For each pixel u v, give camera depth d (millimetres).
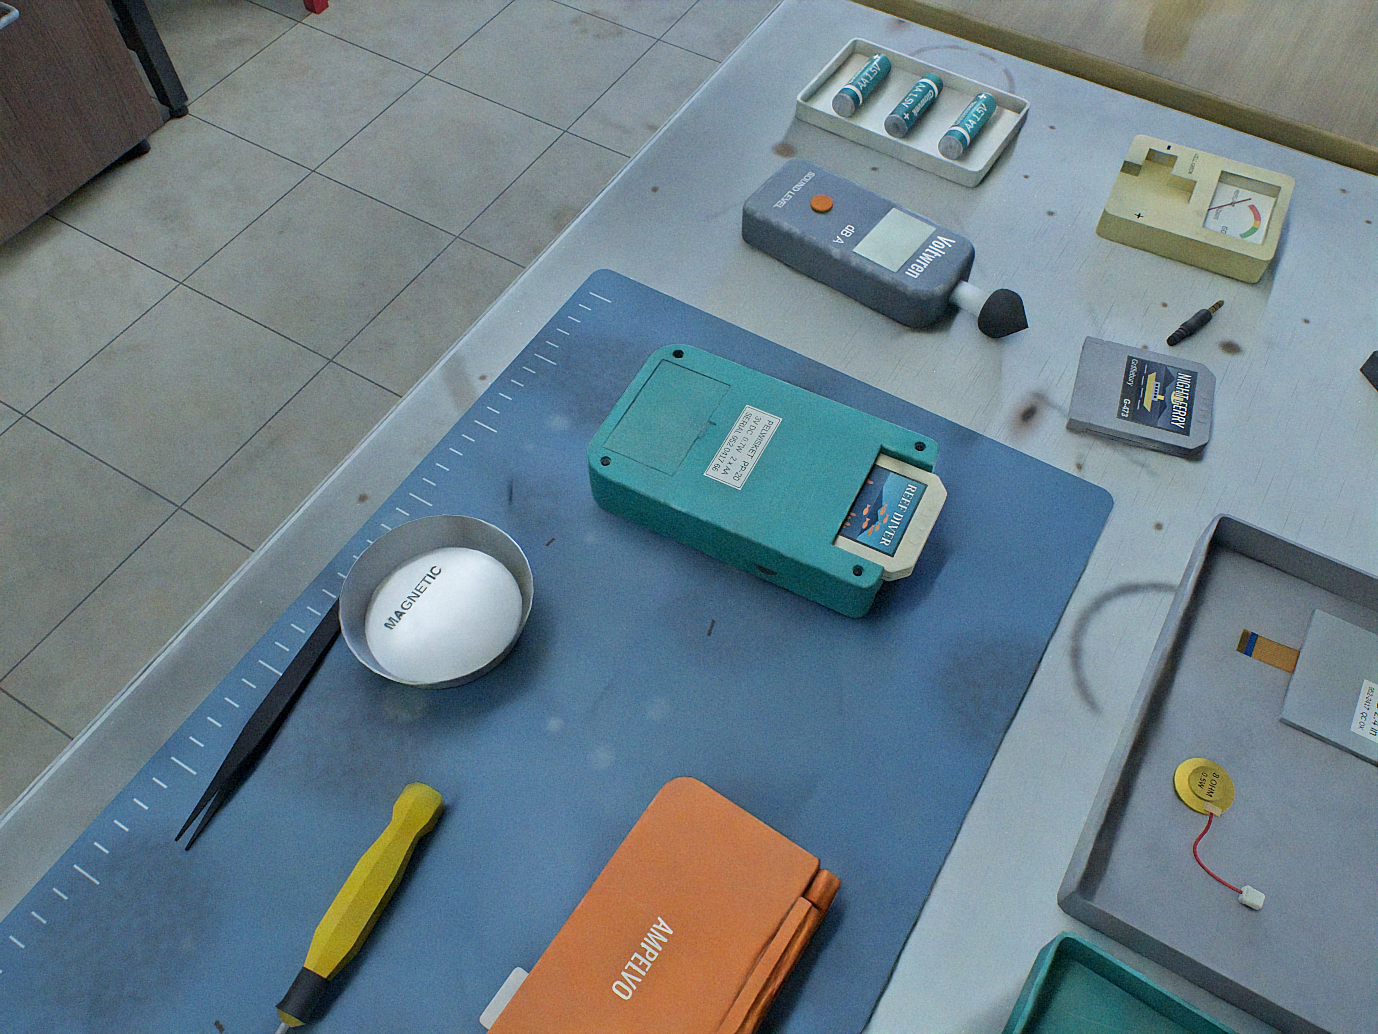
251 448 1527
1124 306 581
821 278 585
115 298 1681
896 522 475
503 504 512
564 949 385
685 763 444
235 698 460
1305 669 461
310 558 499
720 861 401
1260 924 409
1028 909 415
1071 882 401
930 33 710
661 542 501
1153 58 694
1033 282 591
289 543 504
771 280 592
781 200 588
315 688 462
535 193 1806
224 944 407
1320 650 466
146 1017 394
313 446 1528
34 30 1566
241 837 429
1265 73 685
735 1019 373
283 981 400
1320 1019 392
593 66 1986
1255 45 701
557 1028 371
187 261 1724
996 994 399
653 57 2000
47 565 1427
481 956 405
